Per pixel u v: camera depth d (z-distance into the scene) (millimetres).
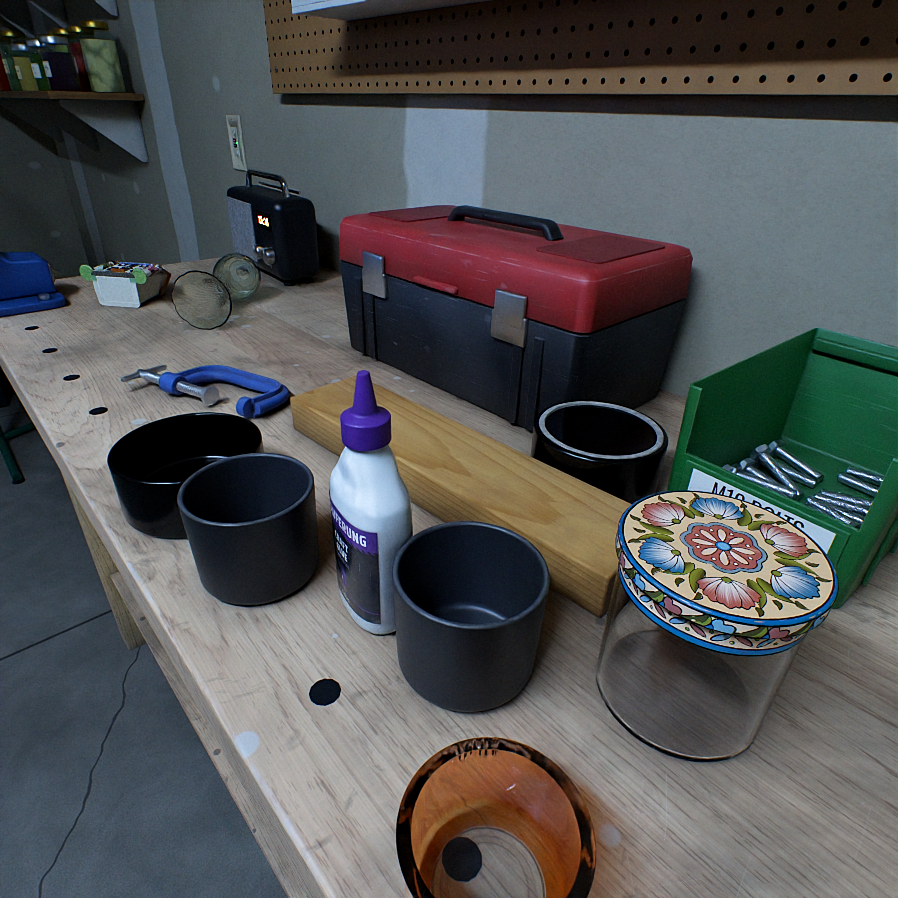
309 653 372
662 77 606
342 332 901
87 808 1126
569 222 774
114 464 471
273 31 1096
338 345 851
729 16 545
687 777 308
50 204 2796
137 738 1252
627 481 492
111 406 665
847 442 580
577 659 373
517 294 571
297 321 941
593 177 727
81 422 631
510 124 794
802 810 295
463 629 296
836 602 411
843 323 576
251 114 1299
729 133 598
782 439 625
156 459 533
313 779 303
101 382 721
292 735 324
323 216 1213
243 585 390
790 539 303
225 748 351
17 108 2442
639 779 307
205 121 1480
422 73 852
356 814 288
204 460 555
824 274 575
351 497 341
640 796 299
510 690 333
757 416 560
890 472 357
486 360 643
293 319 949
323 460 575
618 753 319
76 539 1814
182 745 1241
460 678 317
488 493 465
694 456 462
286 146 1233
